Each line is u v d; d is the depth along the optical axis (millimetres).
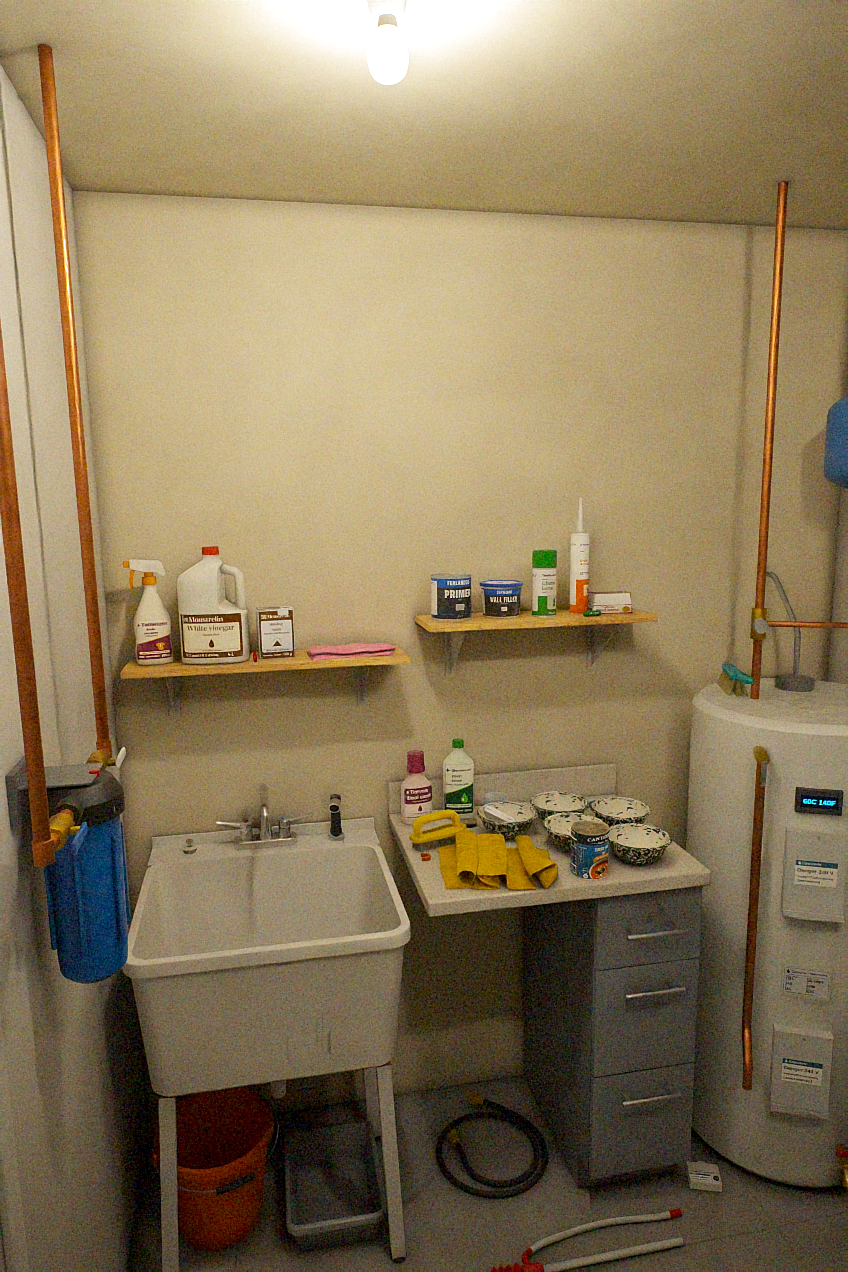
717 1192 2112
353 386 2119
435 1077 2499
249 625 2168
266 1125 2075
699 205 2092
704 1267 1907
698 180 1927
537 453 2242
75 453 1418
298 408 2101
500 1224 2029
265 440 2099
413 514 2204
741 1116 2133
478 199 2024
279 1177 2182
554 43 1337
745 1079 1994
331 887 2200
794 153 1784
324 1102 2440
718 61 1401
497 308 2157
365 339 2106
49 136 1332
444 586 2104
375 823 2327
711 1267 1906
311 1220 2045
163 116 1565
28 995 1265
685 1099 2051
